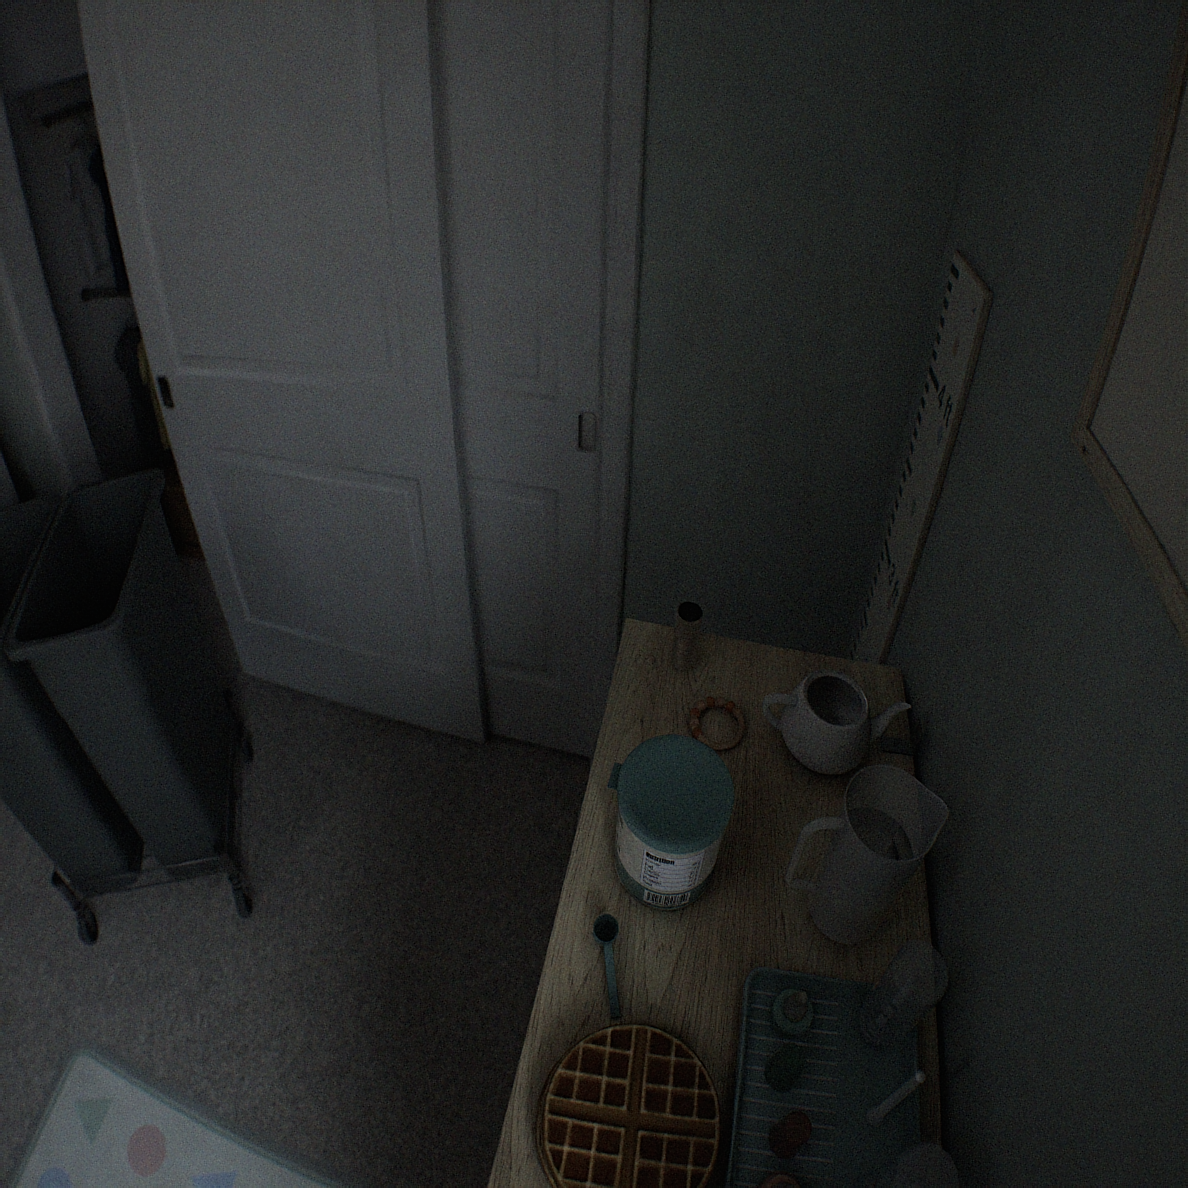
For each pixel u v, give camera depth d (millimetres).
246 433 1612
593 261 1240
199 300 1437
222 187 1273
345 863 1727
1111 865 416
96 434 2362
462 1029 1434
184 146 1237
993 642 714
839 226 1047
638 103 1011
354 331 1392
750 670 1013
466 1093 1328
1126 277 452
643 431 1344
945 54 858
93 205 1909
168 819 1393
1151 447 420
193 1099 1238
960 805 733
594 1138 539
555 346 1356
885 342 1127
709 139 1029
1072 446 569
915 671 984
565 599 1692
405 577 1735
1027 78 672
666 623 1585
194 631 1582
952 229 975
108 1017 1337
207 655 1672
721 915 741
